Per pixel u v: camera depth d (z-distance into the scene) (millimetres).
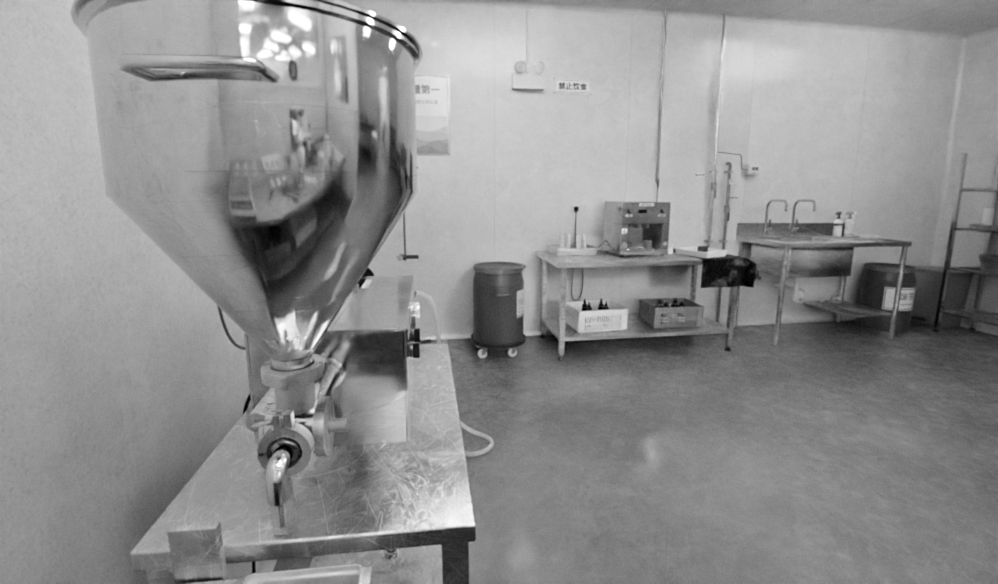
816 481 1911
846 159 4092
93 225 764
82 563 715
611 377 3032
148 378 908
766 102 3901
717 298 4153
